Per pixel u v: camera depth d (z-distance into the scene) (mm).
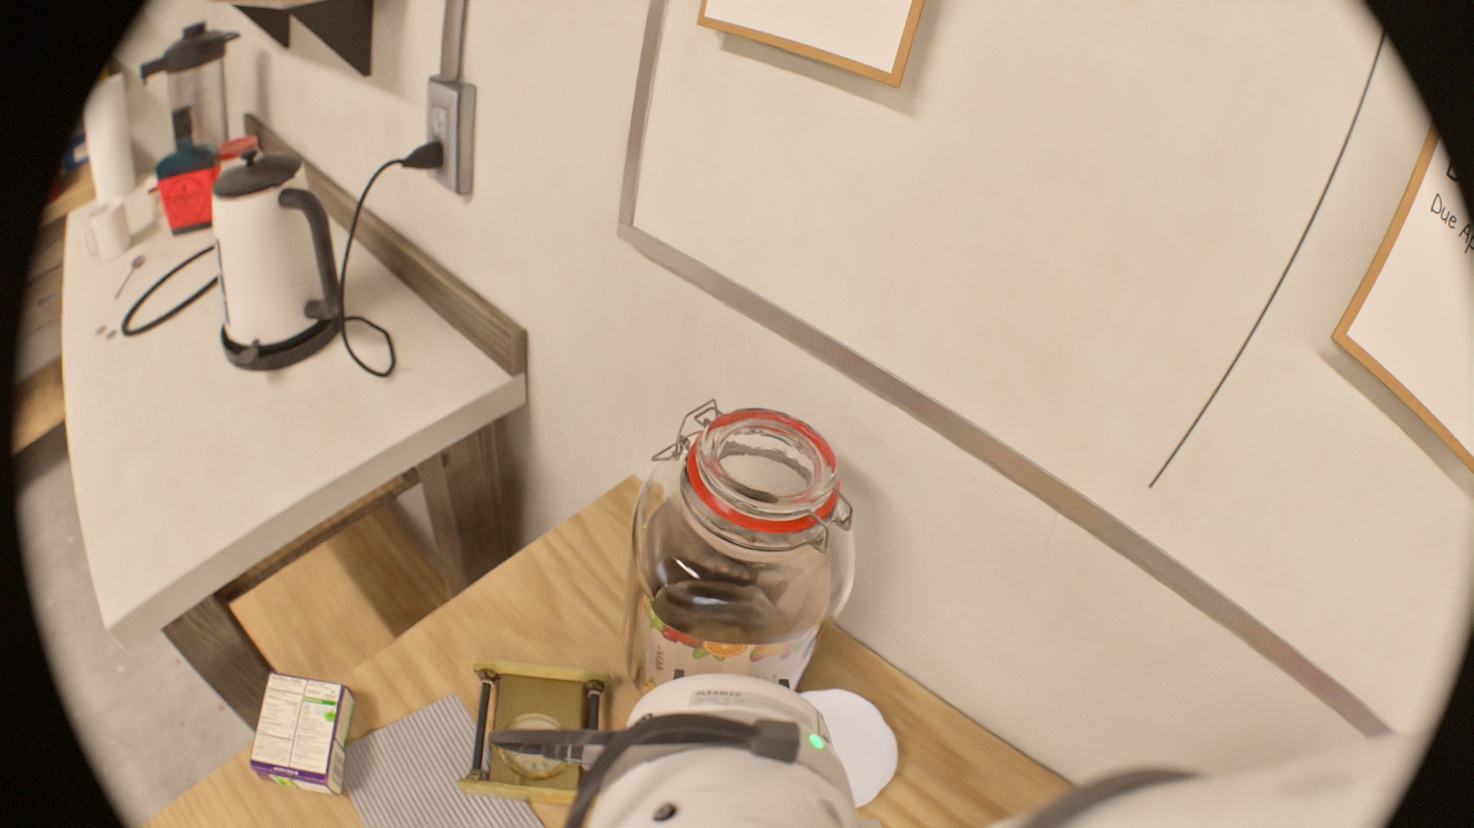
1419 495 213
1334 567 263
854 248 385
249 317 579
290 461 541
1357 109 172
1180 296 277
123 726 847
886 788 465
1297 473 265
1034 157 294
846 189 370
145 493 453
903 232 361
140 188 899
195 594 435
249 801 322
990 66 284
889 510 486
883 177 352
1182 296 276
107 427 486
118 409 509
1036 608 439
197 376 583
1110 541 380
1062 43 255
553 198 560
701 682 219
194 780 858
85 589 1019
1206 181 243
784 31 320
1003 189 313
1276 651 303
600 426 672
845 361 424
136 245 746
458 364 698
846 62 310
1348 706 272
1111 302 303
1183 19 211
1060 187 293
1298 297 234
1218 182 239
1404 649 237
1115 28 235
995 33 273
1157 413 311
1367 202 188
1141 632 389
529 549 568
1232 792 51
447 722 427
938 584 488
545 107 513
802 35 316
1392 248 177
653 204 466
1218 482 300
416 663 458
